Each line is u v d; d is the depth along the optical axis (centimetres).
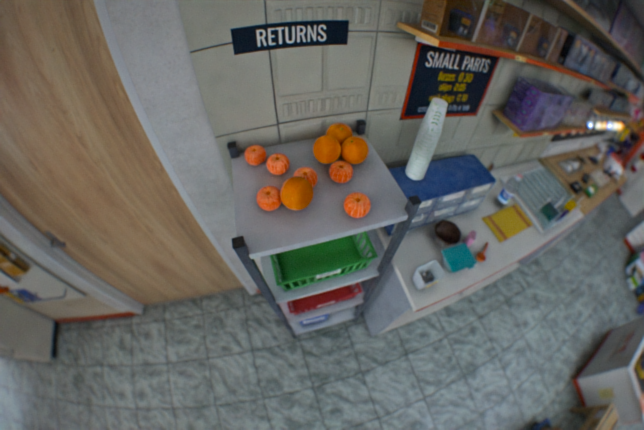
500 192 111.2
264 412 120.6
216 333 151.7
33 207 62.8
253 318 160.7
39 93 38.7
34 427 60.9
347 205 57.6
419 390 129.4
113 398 107.3
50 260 79.2
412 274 92.3
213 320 157.4
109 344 132.9
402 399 126.4
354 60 62.5
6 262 56.6
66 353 117.4
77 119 51.7
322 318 137.2
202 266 137.8
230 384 130.4
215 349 144.5
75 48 37.2
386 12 53.0
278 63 57.6
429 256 97.2
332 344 151.3
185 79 53.2
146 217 94.0
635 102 91.9
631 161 217.7
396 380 134.9
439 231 102.8
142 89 50.1
